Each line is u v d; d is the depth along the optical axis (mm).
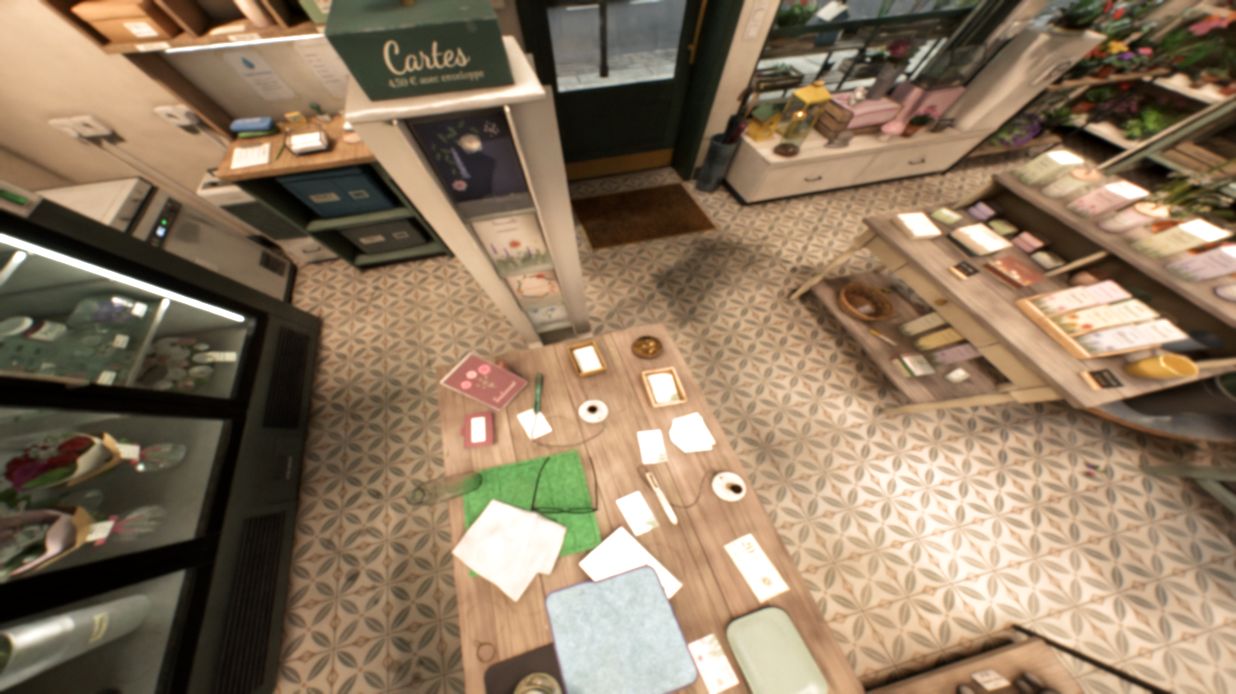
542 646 589
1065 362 999
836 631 1237
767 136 2215
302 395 1674
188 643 991
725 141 2170
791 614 606
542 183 558
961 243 1225
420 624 1270
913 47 1824
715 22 1751
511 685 563
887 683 1163
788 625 591
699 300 2052
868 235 1399
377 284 2171
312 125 1602
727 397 1721
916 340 1608
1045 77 1882
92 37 1103
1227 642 1201
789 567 643
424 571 1358
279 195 1695
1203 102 2378
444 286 2151
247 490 1291
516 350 1892
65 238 1035
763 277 2139
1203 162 2329
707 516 691
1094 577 1306
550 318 1041
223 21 1242
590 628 598
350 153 1467
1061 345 1027
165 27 1143
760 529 677
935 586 1301
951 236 1250
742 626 595
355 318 2031
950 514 1427
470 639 597
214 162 1768
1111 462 1523
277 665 1218
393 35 324
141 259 1211
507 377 814
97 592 863
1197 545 1353
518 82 396
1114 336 961
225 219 2104
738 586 629
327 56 1435
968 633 1227
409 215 1858
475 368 795
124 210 1394
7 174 1494
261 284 1928
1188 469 1377
